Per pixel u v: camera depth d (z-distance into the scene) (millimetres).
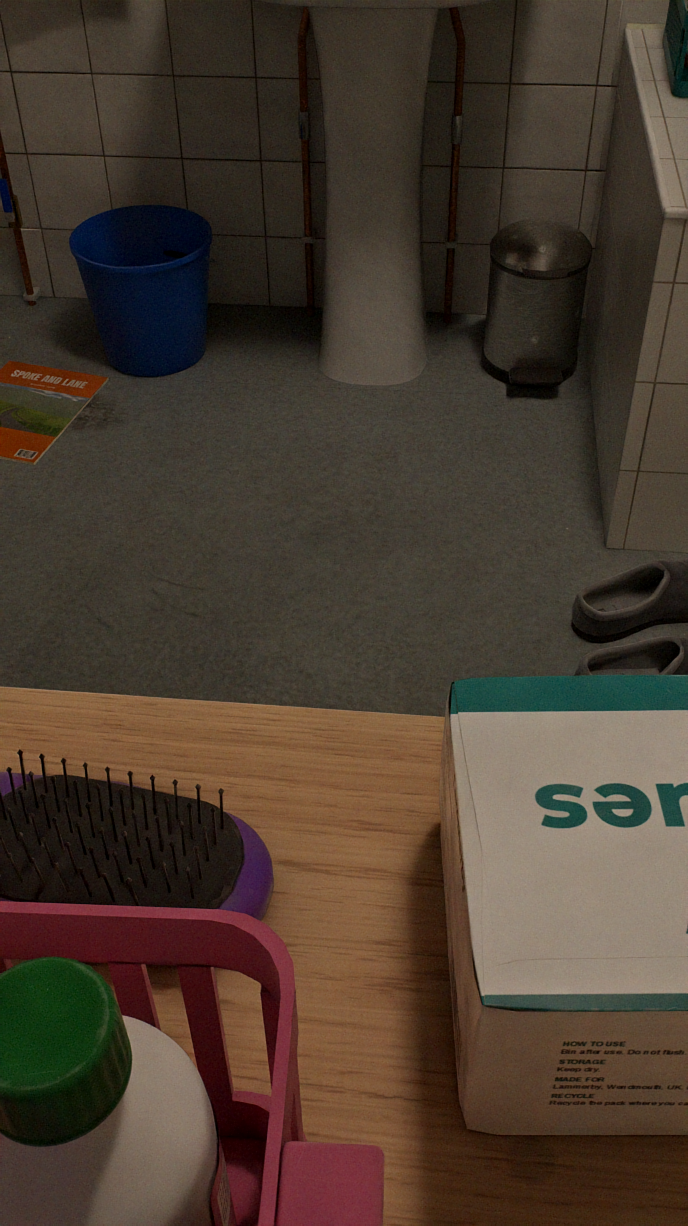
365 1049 364
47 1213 213
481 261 2325
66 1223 214
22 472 2024
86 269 2104
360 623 1738
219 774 444
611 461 1850
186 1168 225
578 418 2124
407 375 2217
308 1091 354
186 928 269
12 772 446
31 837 397
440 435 2090
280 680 1655
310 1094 353
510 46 2053
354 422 2123
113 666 1679
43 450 2062
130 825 401
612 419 1868
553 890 321
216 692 1640
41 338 2354
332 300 2151
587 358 2274
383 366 2196
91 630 1734
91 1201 214
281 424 2121
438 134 2167
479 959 307
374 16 1783
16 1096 195
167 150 2239
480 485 1981
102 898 379
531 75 2081
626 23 2009
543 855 330
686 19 1699
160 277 2084
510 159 2184
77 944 276
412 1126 346
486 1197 331
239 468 2025
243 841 402
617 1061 312
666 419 1688
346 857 416
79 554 1862
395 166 1969
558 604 1763
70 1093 198
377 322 2148
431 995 377
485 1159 339
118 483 1997
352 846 419
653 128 1684
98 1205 215
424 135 2049
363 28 1800
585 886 322
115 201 2319
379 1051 363
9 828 400
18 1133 204
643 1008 296
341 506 1944
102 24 2098
